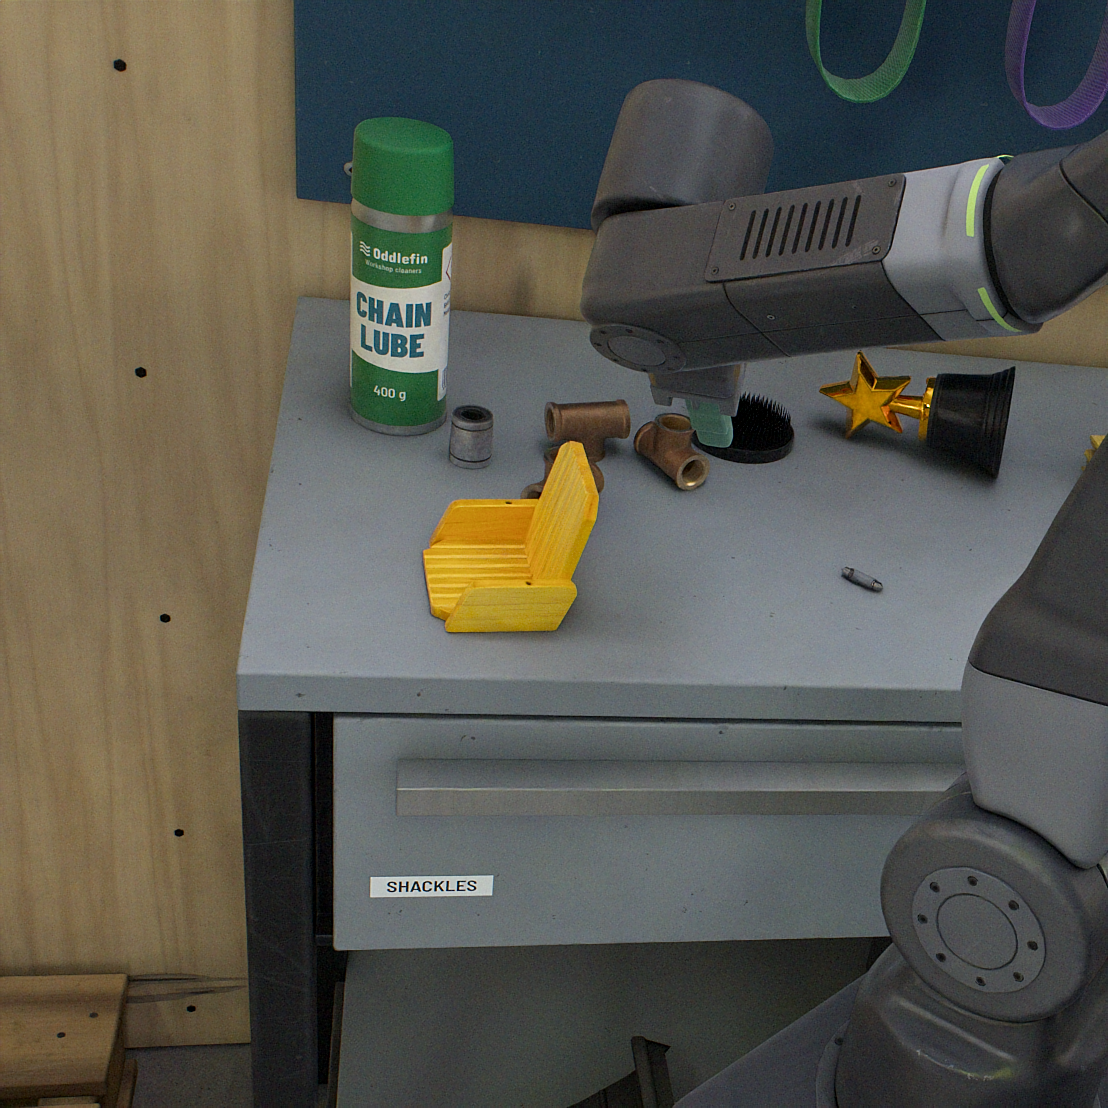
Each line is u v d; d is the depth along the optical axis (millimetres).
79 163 1304
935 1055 883
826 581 1215
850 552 1253
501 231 1415
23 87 1263
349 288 1411
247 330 1411
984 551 1295
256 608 1052
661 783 1099
